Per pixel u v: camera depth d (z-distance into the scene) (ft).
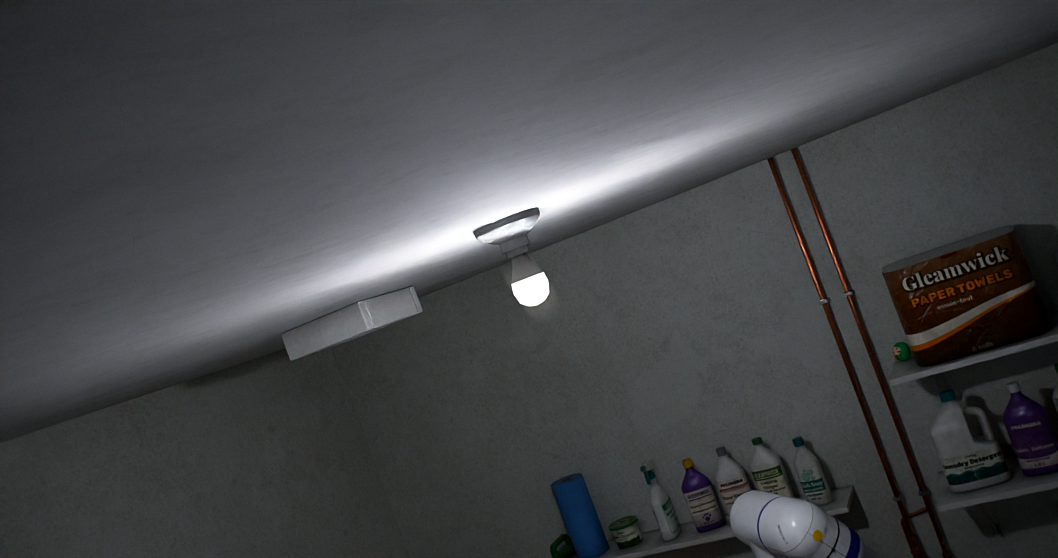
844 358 9.675
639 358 10.756
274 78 1.275
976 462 8.687
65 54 0.954
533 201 4.551
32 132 1.135
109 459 9.158
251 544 10.326
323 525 11.372
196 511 9.841
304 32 1.146
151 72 1.088
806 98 4.583
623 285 10.701
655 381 10.717
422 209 3.259
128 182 1.514
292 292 4.522
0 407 4.741
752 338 10.171
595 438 11.147
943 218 9.193
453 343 11.772
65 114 1.117
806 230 9.758
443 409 11.986
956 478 8.774
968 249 8.351
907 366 8.971
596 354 10.974
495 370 11.577
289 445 11.318
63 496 8.625
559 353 11.174
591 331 10.956
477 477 11.928
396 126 1.839
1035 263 8.918
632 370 10.815
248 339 6.949
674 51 2.146
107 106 1.143
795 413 10.100
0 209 1.397
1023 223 8.909
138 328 3.590
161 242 2.103
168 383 9.153
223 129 1.421
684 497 10.314
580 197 5.422
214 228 2.174
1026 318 8.251
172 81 1.142
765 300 10.048
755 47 2.514
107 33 0.942
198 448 10.130
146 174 1.507
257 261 2.993
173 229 2.012
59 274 2.029
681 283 10.410
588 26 1.631
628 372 10.840
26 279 1.953
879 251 9.489
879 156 9.351
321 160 1.888
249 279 3.379
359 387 12.491
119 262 2.149
